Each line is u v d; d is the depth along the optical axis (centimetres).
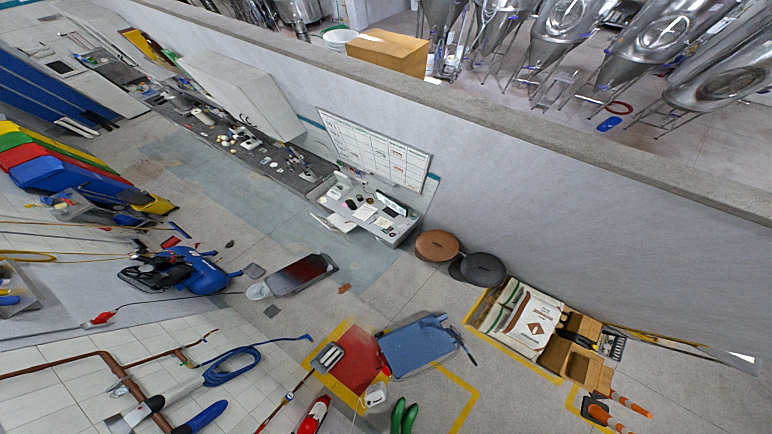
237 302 248.6
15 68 298.1
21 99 317.7
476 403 204.2
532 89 454.0
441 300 249.3
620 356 212.0
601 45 547.3
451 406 203.2
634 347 226.2
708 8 236.5
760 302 87.8
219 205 313.5
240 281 260.2
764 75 258.2
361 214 223.1
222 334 197.7
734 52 261.5
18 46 304.9
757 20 353.9
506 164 95.1
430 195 168.8
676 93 316.2
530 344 194.7
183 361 144.2
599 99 436.6
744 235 67.4
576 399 205.5
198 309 211.3
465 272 197.9
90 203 228.2
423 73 134.0
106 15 175.9
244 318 240.2
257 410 148.3
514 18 331.9
